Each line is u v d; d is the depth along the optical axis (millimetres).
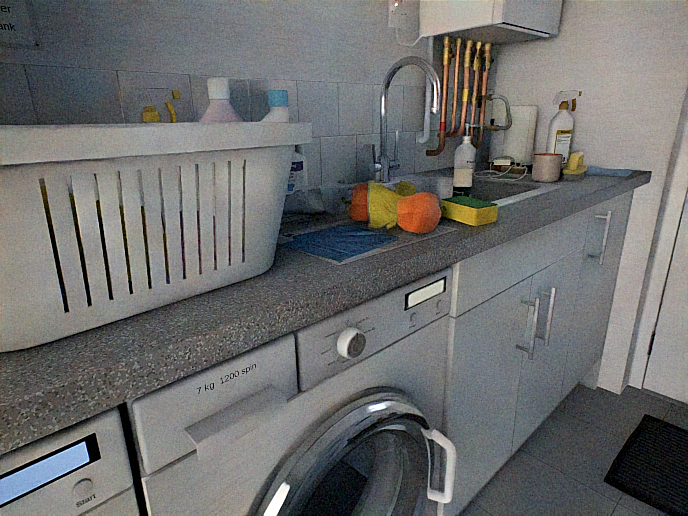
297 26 1138
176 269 492
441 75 1591
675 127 1452
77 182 387
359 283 583
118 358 393
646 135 1513
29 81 782
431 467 852
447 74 1478
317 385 645
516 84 1791
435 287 801
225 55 1022
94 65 851
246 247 554
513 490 1334
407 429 767
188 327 448
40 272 393
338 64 1256
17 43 765
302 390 622
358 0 1257
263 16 1067
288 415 615
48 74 798
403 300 742
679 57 1407
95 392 376
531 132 1670
